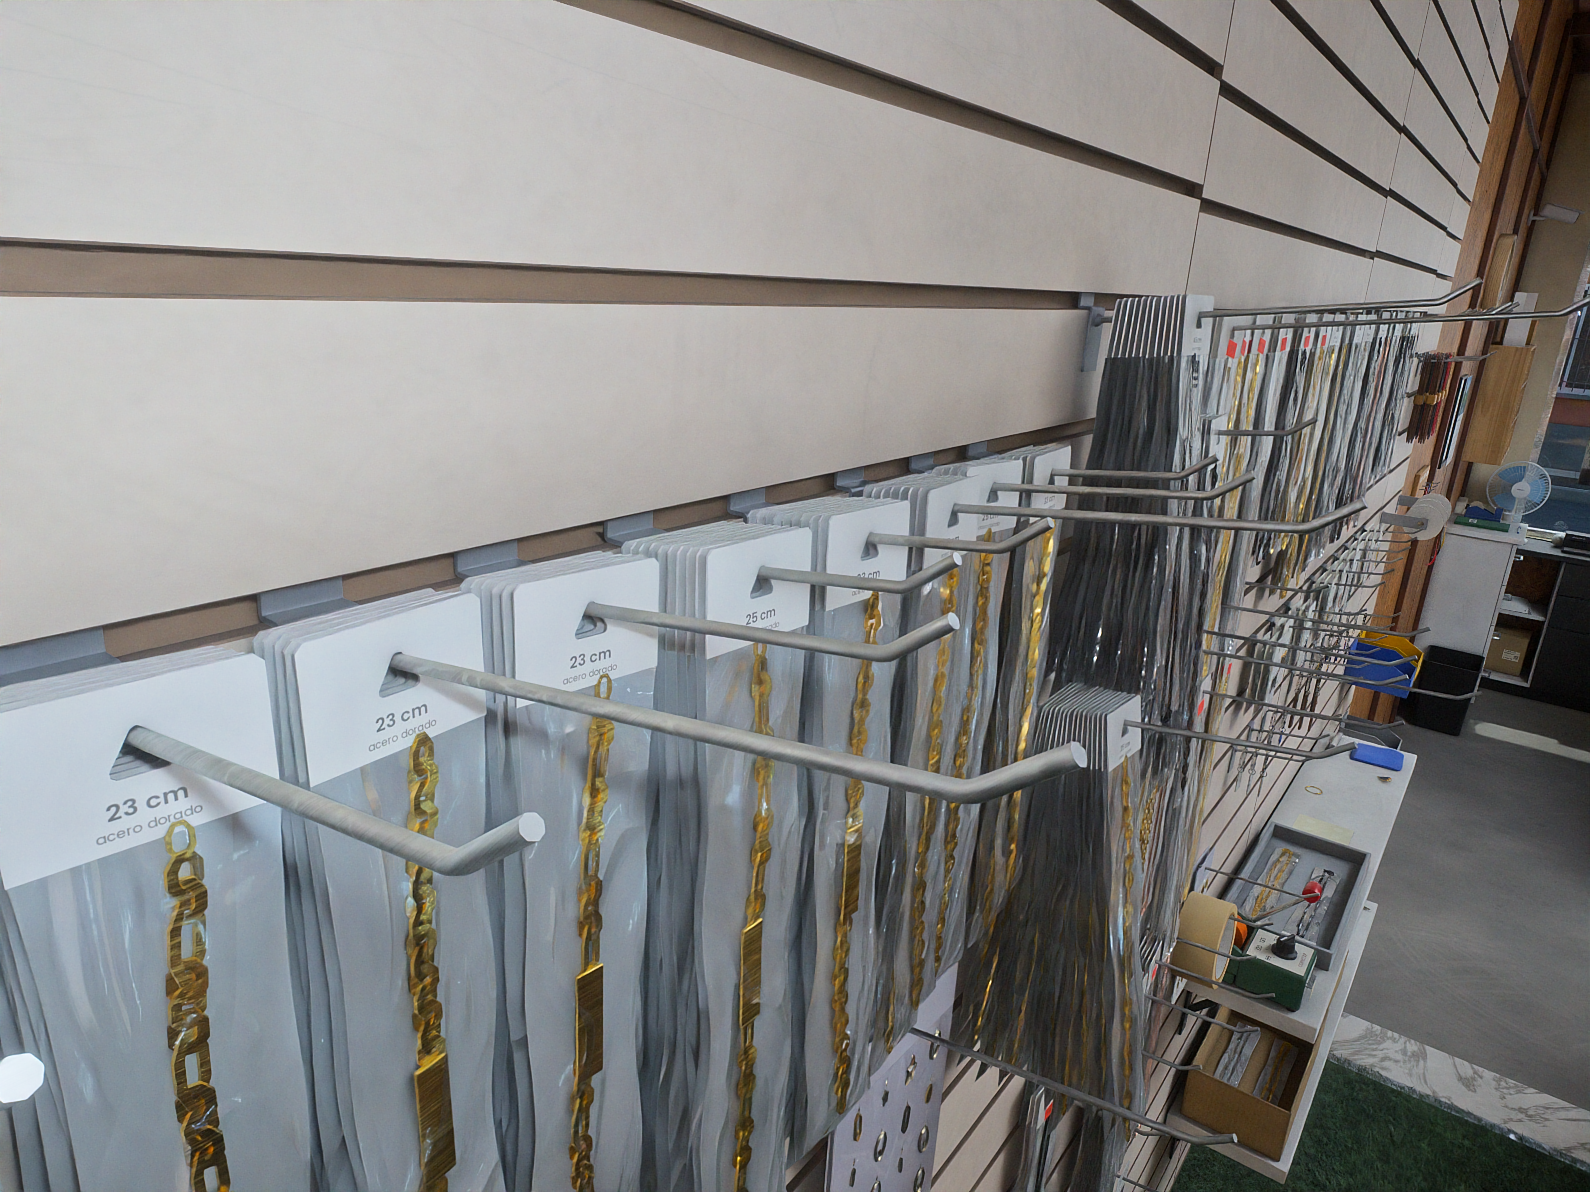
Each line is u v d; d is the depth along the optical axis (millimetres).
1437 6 1404
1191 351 609
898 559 399
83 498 217
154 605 233
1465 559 4770
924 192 455
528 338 300
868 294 459
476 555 310
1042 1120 911
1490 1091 2571
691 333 355
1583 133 4851
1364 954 3083
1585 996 2959
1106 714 604
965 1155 826
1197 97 710
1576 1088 2604
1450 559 4804
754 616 332
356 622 241
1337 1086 2553
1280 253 996
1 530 206
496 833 136
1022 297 586
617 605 298
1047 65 522
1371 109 1189
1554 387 5165
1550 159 4909
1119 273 666
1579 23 4126
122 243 212
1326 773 2036
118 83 205
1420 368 2200
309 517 258
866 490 438
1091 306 639
